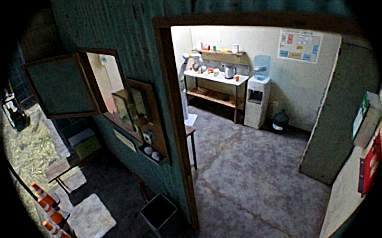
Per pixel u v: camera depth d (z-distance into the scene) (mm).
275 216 1839
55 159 2931
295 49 2461
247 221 1835
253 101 2982
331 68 2241
